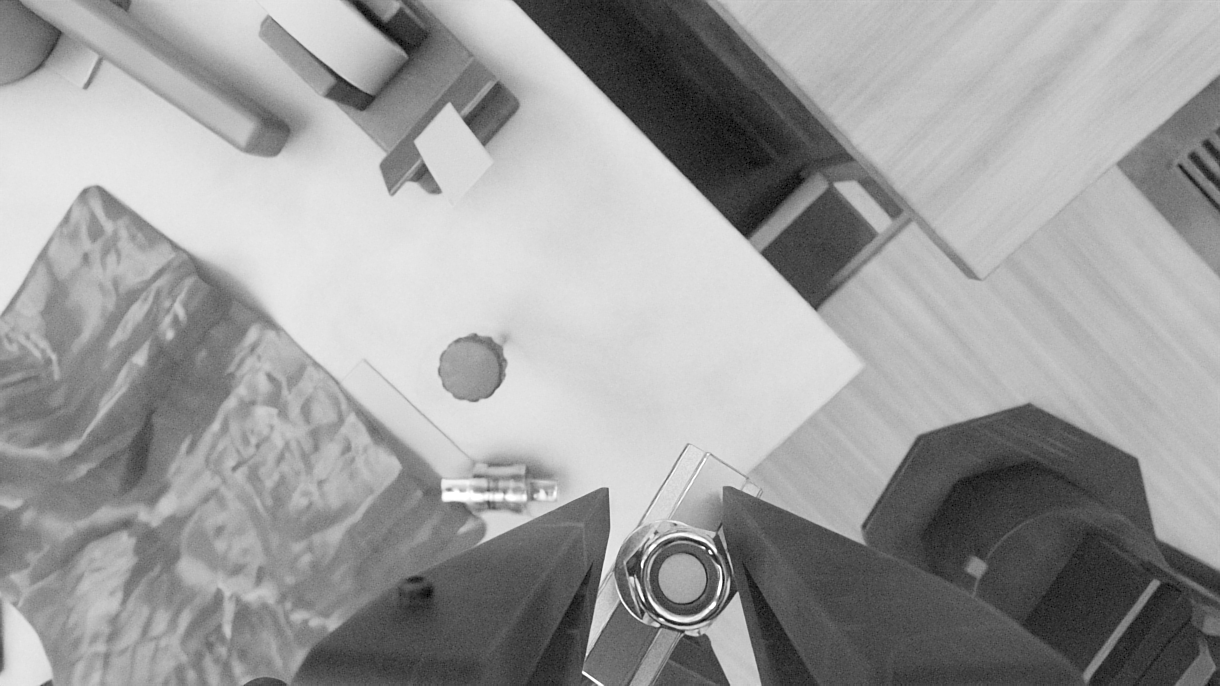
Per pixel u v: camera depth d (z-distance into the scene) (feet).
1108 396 1.688
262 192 1.296
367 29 0.963
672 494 0.478
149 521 1.413
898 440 1.733
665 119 3.690
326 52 0.956
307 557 1.371
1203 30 1.112
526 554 0.332
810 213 3.739
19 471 1.318
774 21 1.139
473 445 1.363
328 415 1.348
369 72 1.015
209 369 1.313
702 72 3.126
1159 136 3.587
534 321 1.314
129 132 1.288
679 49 3.128
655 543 0.379
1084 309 1.655
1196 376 1.670
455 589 0.289
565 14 3.622
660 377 1.321
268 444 1.351
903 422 1.724
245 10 1.240
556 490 1.315
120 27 1.112
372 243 1.303
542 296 1.305
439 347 1.332
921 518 1.735
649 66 3.647
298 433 1.356
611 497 1.368
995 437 1.690
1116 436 1.704
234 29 1.247
